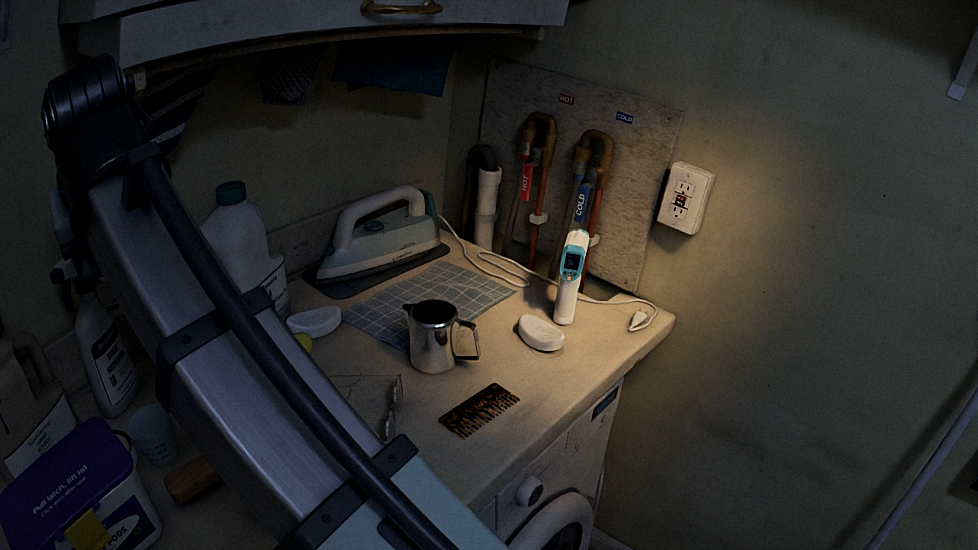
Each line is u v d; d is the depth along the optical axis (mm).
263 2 355
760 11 768
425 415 729
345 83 779
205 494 508
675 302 1110
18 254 338
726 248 1010
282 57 538
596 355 948
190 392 219
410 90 786
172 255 229
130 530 389
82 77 170
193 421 236
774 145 880
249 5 343
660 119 908
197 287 239
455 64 993
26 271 361
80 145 177
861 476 1162
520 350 900
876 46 739
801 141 860
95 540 330
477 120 1050
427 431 709
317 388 279
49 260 398
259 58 596
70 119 173
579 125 965
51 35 237
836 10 729
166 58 351
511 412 786
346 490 264
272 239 789
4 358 290
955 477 1078
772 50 796
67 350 465
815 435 1152
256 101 636
